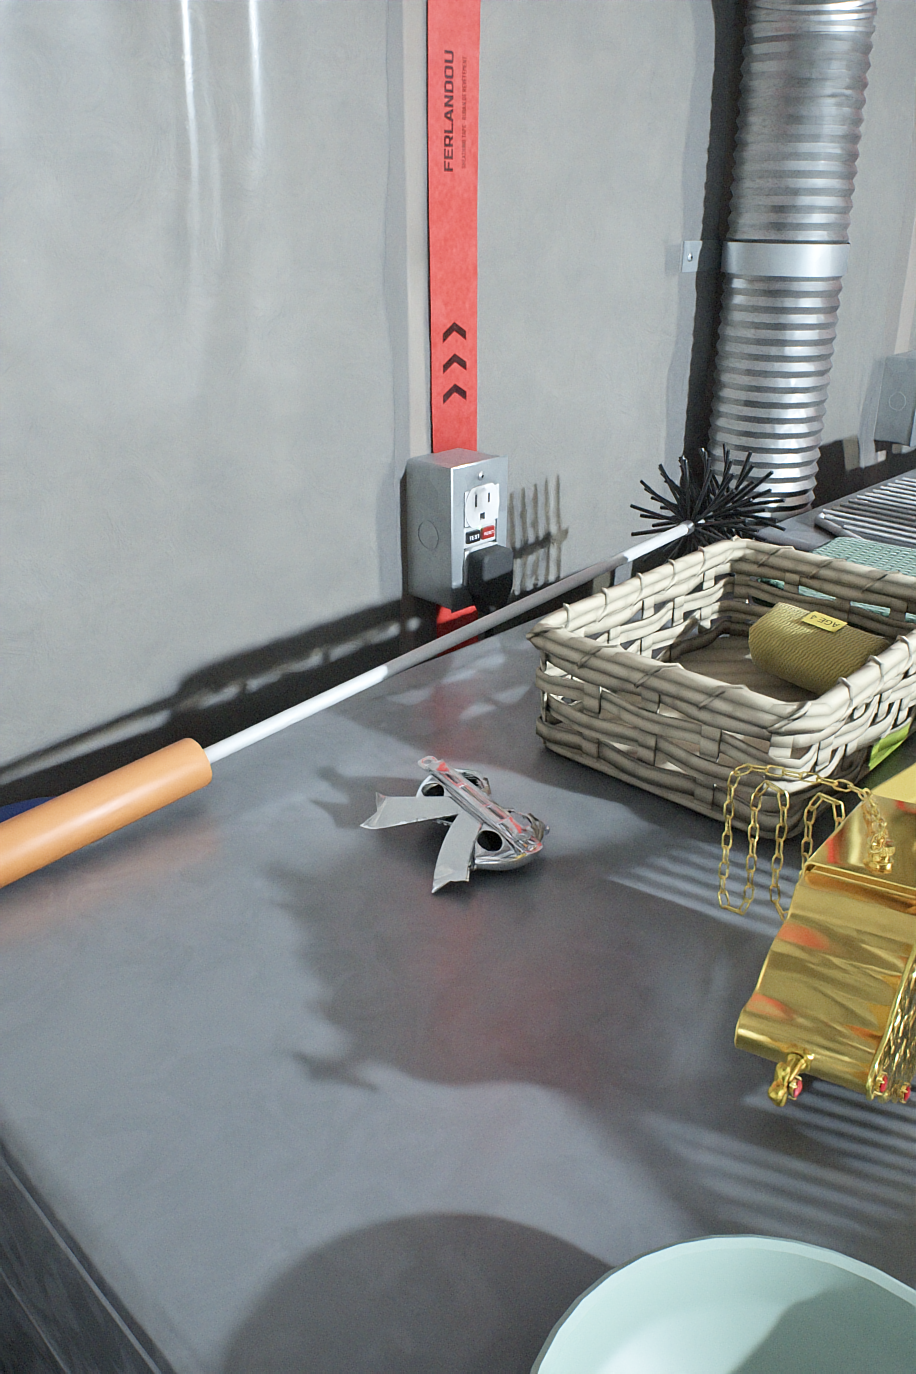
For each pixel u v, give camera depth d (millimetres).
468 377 748
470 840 431
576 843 452
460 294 718
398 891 421
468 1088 328
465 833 435
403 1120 316
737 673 596
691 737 460
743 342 898
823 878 306
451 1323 257
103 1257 275
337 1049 343
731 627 641
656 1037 347
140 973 376
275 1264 272
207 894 419
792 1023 274
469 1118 317
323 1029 351
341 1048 343
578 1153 305
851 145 830
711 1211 286
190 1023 353
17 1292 388
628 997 365
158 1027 352
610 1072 333
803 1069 268
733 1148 306
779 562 605
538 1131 312
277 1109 320
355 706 573
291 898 417
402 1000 364
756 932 396
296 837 457
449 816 445
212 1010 359
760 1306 243
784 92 807
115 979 373
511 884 425
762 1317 242
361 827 464
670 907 411
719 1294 244
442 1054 341
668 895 418
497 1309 261
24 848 416
